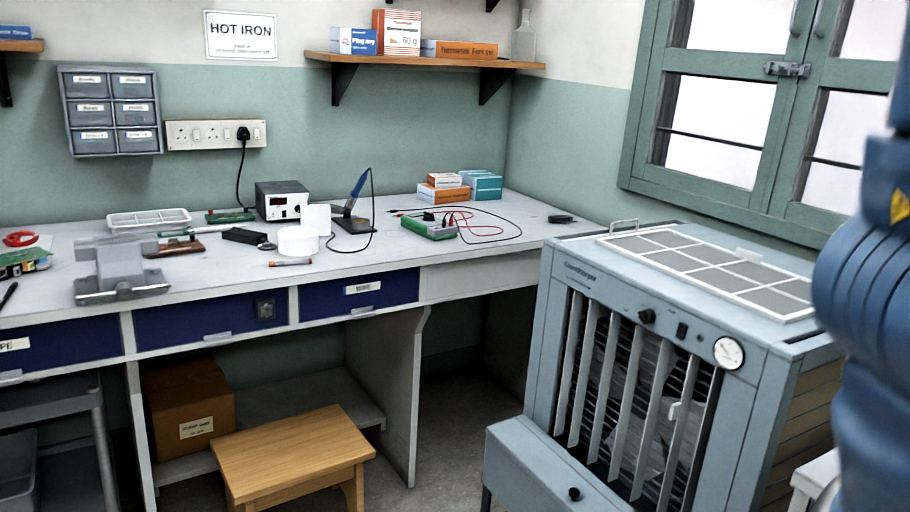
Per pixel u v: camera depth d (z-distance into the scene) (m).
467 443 2.142
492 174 2.186
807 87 1.331
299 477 1.561
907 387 0.324
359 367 2.148
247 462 1.597
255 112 1.833
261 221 1.770
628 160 1.793
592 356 1.407
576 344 1.399
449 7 2.042
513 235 1.788
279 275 1.398
